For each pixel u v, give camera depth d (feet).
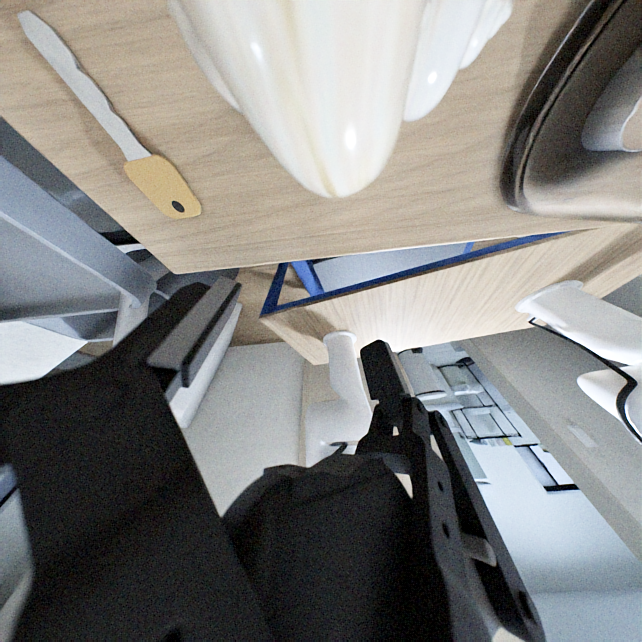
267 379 4.503
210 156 0.207
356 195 0.251
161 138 0.192
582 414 3.287
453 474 0.198
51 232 0.382
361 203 0.261
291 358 4.938
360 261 2.362
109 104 0.168
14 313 0.597
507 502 6.062
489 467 6.769
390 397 0.257
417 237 0.314
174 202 0.237
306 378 4.264
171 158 0.206
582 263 1.089
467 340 4.862
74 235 0.419
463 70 0.167
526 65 0.167
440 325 1.666
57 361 1.167
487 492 6.030
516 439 6.798
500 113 0.193
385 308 1.366
